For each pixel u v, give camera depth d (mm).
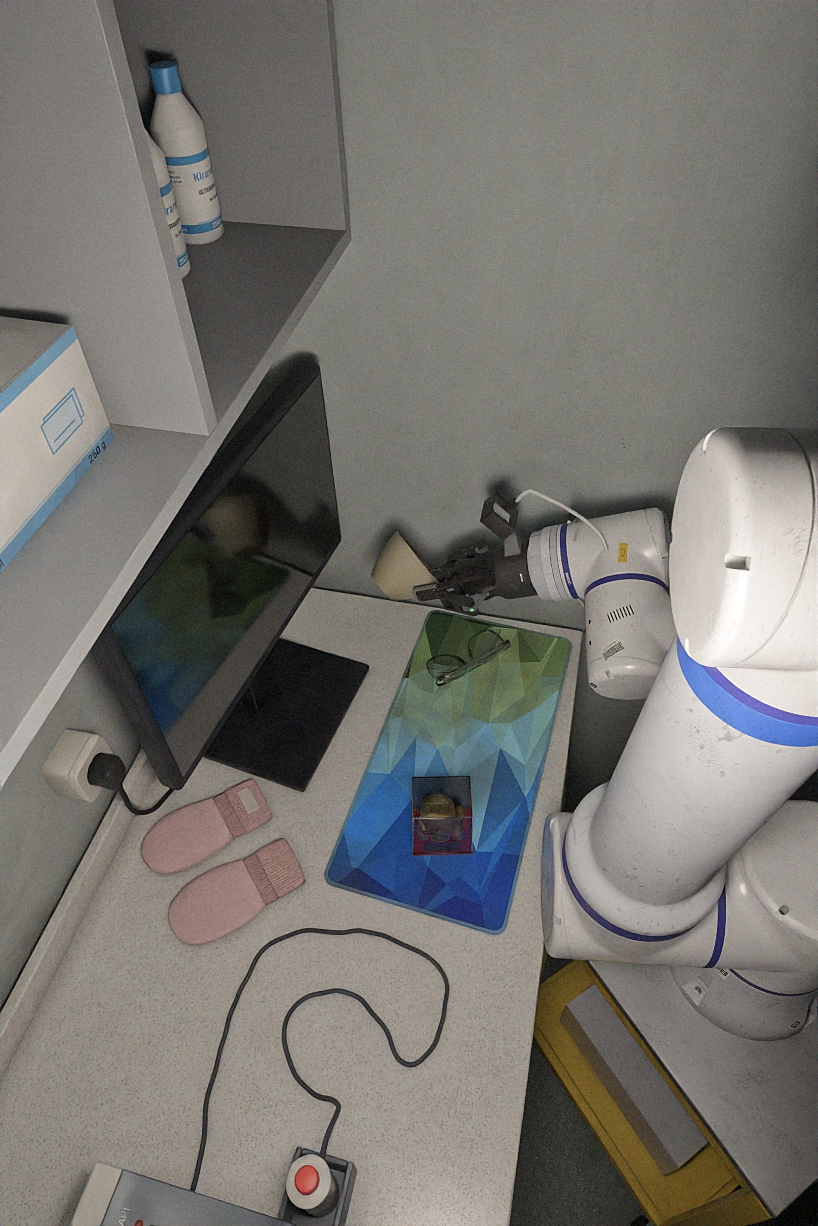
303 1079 906
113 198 518
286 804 1134
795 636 359
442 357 1047
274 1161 855
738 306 910
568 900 826
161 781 973
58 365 570
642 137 808
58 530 581
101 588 541
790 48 729
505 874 1056
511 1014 945
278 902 1041
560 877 839
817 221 827
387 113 846
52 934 971
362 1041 930
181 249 816
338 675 1266
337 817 1119
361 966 986
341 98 846
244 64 800
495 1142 862
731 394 991
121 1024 949
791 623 354
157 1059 923
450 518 1254
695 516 406
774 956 829
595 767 1683
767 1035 961
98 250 549
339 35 804
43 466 575
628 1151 1335
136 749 1159
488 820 1107
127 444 647
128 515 590
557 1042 1446
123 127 483
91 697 1020
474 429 1119
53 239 551
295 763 1162
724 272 886
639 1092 1304
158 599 820
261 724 1208
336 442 1194
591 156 832
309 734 1194
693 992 1003
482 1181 839
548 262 923
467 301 981
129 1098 898
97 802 1076
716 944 827
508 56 784
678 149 809
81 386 599
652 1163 1323
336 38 806
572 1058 1428
